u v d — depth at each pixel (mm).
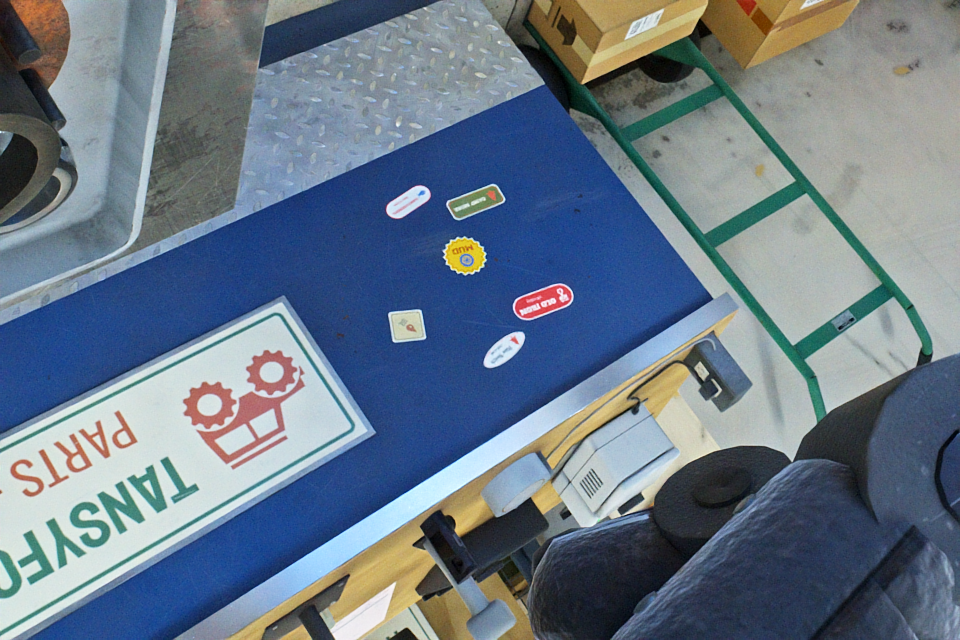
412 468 2133
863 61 4039
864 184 3749
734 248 3464
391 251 2346
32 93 729
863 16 4158
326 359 2186
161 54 821
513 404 2257
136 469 1985
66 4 789
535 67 3196
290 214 2321
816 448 110
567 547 140
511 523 2510
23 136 695
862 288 3531
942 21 4272
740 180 3604
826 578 93
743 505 102
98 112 891
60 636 1829
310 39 2586
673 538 137
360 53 2570
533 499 2647
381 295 2291
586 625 135
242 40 941
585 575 137
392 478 2113
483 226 2441
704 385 2461
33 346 2043
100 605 1868
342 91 2505
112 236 971
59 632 1832
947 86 4102
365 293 2283
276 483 2043
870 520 96
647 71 3599
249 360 2141
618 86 3650
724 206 3534
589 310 2414
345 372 2188
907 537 96
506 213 2474
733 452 148
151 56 828
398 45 2613
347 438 2121
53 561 1876
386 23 2634
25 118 658
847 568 94
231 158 1056
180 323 2142
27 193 707
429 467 2144
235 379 2115
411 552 2258
